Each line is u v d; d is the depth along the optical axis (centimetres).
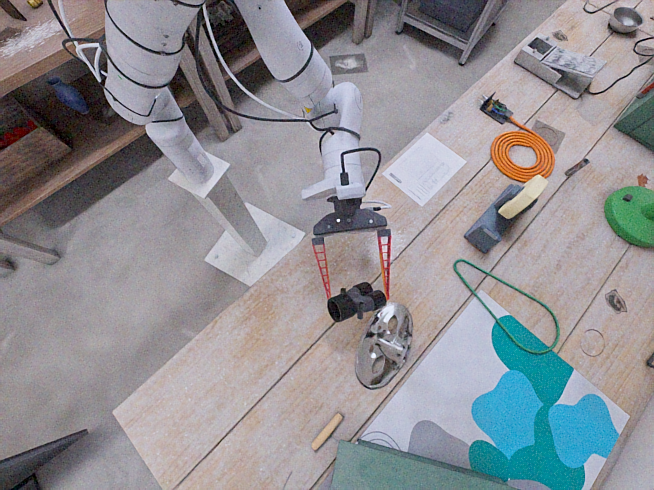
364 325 54.9
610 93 75.9
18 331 138.3
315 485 46.5
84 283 146.6
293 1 168.6
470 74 199.8
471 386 51.5
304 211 162.2
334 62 201.7
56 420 126.1
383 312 55.2
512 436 49.0
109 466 120.7
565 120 72.6
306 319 55.2
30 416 126.4
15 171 126.5
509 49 208.7
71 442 114.0
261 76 196.2
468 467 47.4
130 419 49.1
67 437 110.2
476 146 69.5
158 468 46.8
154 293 145.4
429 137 70.1
